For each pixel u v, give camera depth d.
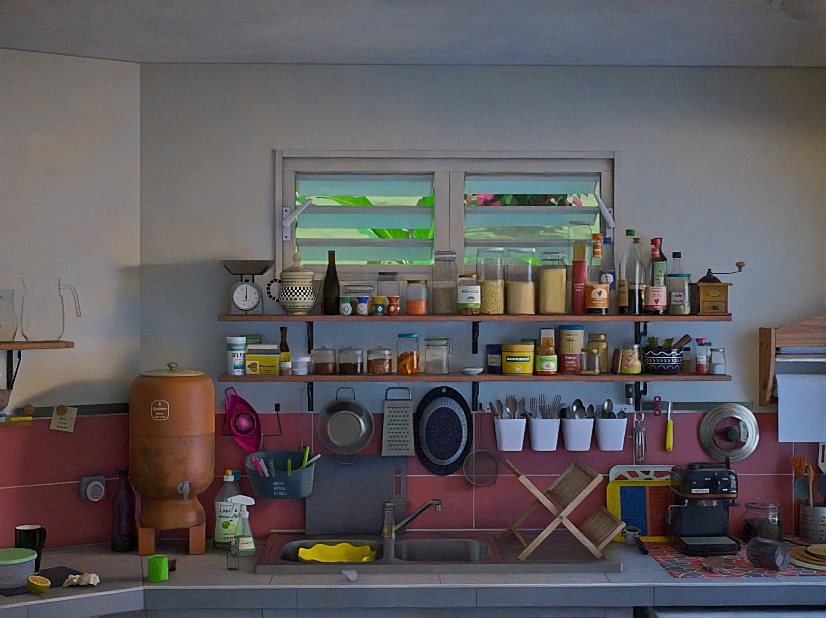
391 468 4.291
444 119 4.314
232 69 4.292
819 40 3.884
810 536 4.214
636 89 4.333
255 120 4.295
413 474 4.307
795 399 4.249
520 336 4.326
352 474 4.285
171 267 4.290
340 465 4.288
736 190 4.345
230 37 3.848
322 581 3.665
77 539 4.161
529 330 4.327
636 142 4.334
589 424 4.211
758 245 4.348
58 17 3.571
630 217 4.335
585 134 4.329
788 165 4.350
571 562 3.798
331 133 4.303
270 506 4.294
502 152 4.314
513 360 4.138
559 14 3.526
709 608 3.705
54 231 4.123
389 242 4.330
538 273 4.267
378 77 4.307
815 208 4.353
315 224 4.414
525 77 4.321
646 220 4.336
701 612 3.658
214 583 3.638
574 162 4.340
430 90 4.312
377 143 4.308
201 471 4.018
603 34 3.797
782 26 3.681
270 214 4.298
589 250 4.424
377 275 4.303
